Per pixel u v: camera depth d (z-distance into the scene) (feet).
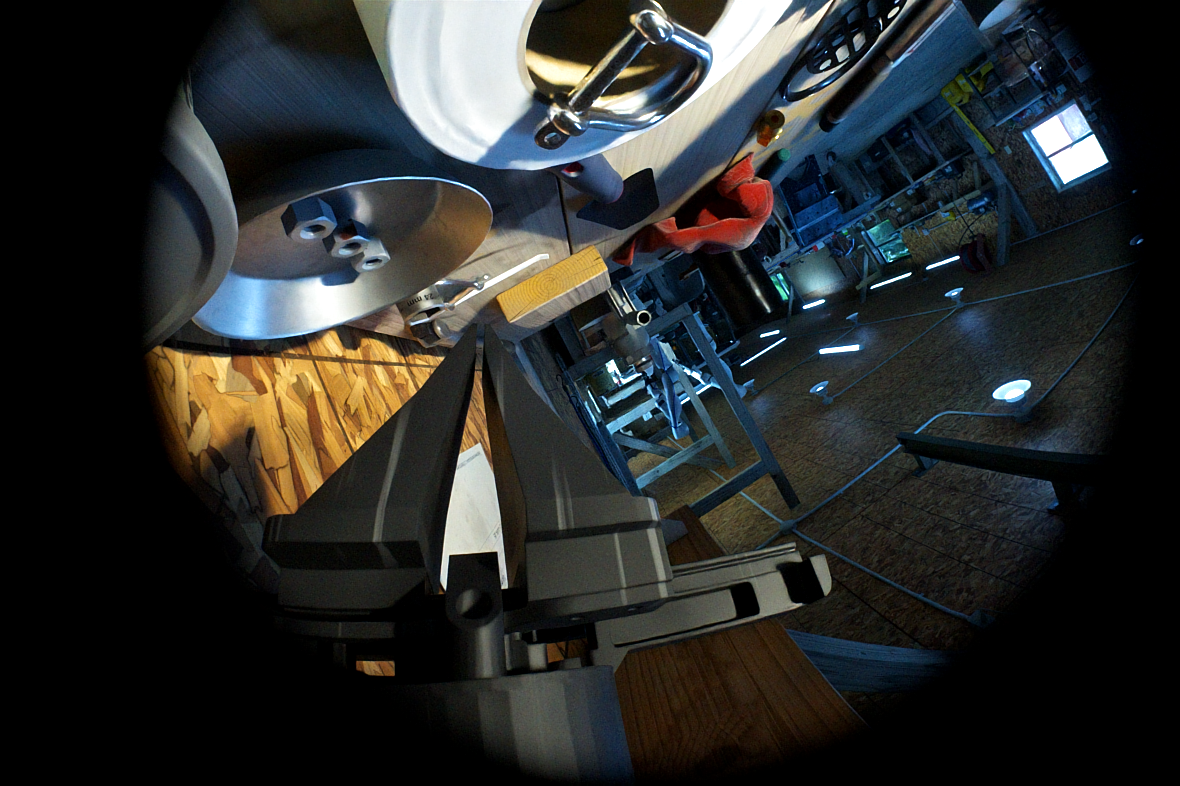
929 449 7.994
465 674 0.195
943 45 12.346
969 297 17.112
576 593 0.254
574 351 10.256
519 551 0.295
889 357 16.204
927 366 13.216
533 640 0.306
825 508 9.110
